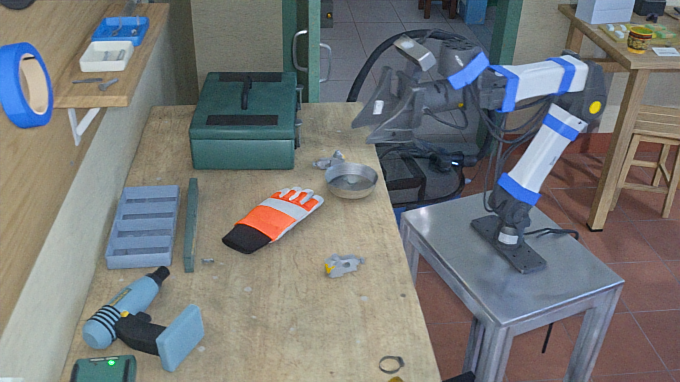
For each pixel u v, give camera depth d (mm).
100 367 1037
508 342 1272
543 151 1299
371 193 1558
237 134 1575
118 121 1531
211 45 3028
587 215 3050
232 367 1091
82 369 1032
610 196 2835
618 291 1354
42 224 973
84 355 1102
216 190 1552
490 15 5613
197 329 1120
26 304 939
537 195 1341
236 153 1604
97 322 1093
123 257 1282
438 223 1500
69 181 1108
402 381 1046
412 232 1505
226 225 1433
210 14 2946
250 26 2995
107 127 1429
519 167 1334
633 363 2269
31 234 928
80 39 1189
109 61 1079
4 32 848
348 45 4881
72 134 1131
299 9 2554
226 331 1162
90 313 1189
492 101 1134
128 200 1500
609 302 1362
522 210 1337
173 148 1718
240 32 3007
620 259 2771
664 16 2952
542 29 3136
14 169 873
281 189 1563
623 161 2964
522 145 3496
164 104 2170
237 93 1745
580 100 1251
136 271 1293
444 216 1524
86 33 1228
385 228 1439
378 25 5294
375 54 2416
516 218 1342
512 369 2239
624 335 2386
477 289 1309
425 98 1094
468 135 3702
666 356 2299
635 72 2521
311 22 1896
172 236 1348
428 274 2660
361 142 1772
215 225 1432
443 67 1099
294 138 1656
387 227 1443
